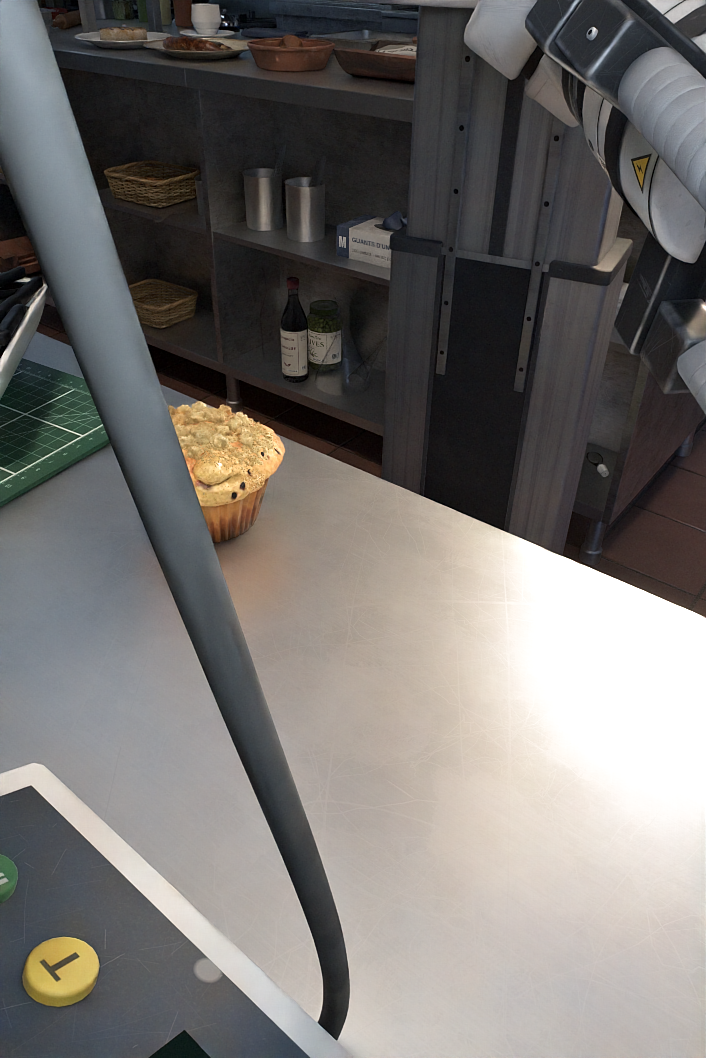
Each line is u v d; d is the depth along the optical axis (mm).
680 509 2014
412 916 251
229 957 209
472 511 1048
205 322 2492
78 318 72
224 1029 188
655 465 1853
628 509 2015
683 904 256
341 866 264
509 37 316
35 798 242
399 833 274
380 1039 223
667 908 254
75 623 354
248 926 248
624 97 195
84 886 216
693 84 179
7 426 486
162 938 207
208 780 290
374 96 1559
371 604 368
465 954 242
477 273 873
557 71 300
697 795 288
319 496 438
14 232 2854
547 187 791
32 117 61
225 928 247
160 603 366
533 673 335
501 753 302
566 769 296
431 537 410
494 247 853
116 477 449
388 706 319
